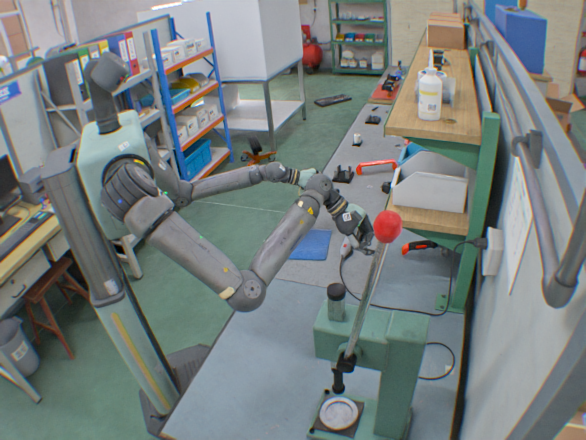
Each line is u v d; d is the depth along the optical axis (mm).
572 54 2857
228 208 3259
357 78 6032
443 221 1044
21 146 2157
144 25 3014
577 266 295
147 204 840
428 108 930
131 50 2485
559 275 314
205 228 3057
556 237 463
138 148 921
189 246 877
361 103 5048
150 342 1340
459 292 1131
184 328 2252
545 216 427
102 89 927
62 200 943
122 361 2063
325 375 1036
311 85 5867
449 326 1123
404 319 664
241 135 4482
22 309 2426
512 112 704
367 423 883
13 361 1849
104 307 1137
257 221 3073
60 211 955
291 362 1081
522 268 645
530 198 474
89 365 2036
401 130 926
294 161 3835
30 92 2136
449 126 915
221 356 1114
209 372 1070
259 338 1160
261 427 921
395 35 3439
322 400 950
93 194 925
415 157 1159
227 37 3442
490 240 895
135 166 876
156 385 1392
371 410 912
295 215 1044
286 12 3707
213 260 896
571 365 319
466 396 975
